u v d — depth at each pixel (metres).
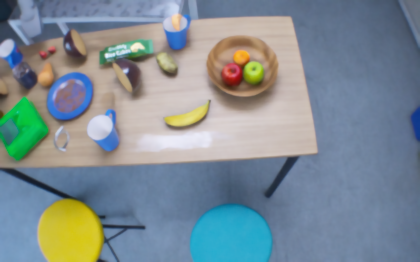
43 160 1.082
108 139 0.992
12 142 1.042
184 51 1.204
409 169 1.947
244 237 1.211
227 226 1.232
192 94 1.135
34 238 1.946
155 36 1.242
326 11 2.481
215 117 1.097
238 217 1.242
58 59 1.243
